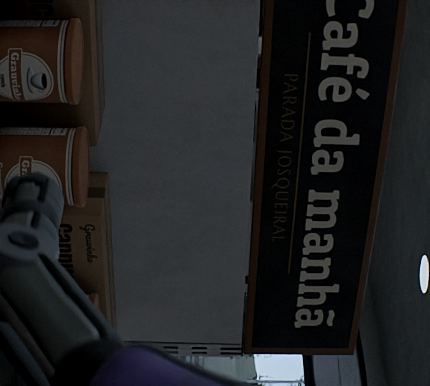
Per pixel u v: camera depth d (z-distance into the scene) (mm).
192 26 1241
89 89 1143
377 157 1364
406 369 5664
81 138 1100
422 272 5340
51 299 153
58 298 153
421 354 5284
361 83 1292
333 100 1309
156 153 1360
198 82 1291
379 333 6618
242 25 1239
